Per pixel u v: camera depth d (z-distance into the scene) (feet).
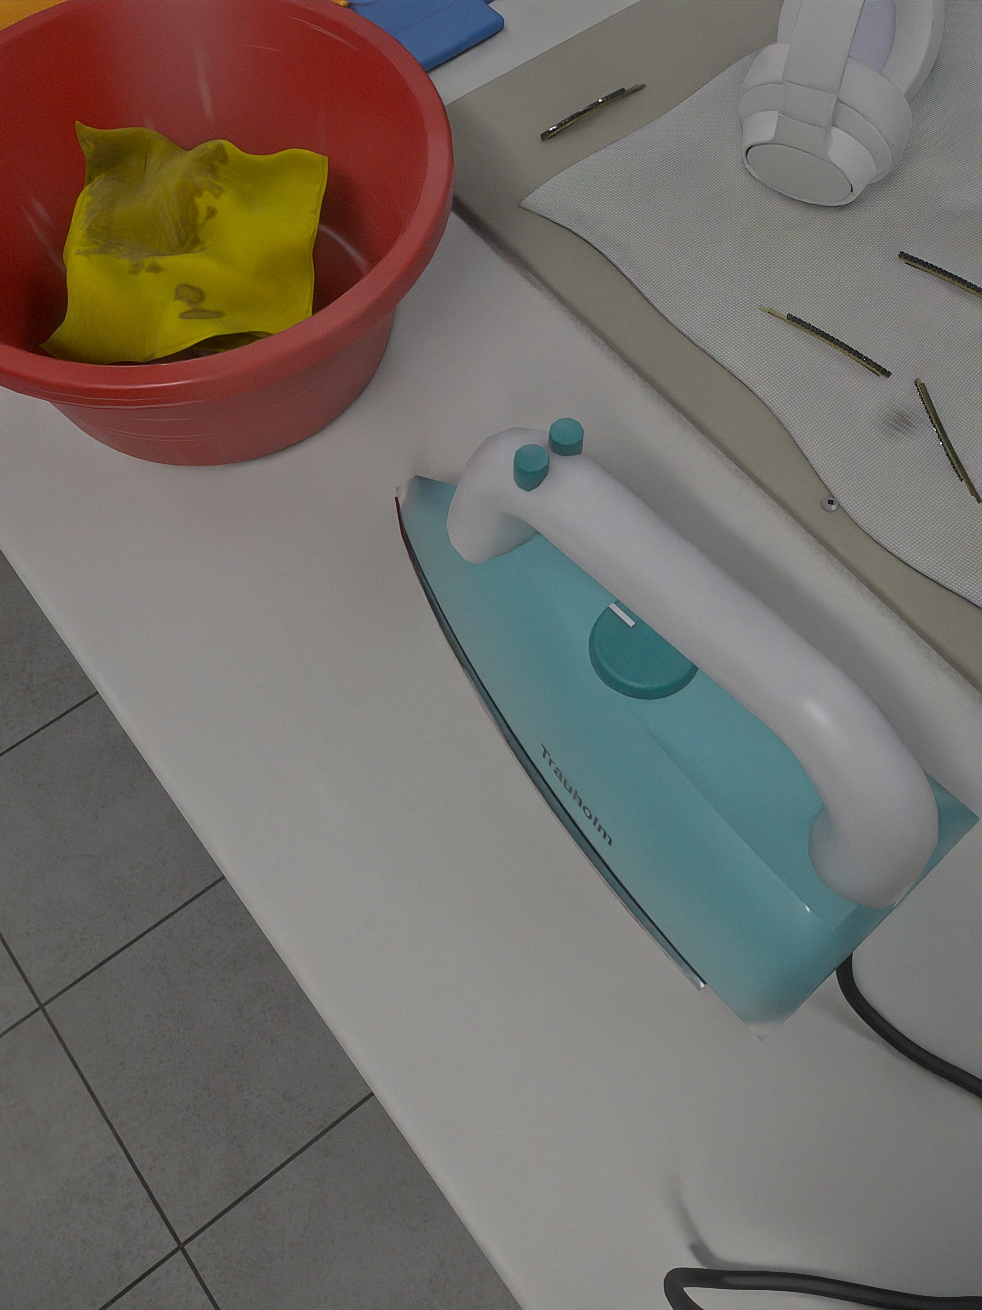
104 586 1.759
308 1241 3.887
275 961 4.302
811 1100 1.416
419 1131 1.410
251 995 4.249
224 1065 4.142
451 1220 3.906
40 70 1.817
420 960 1.501
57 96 1.854
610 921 1.518
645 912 1.499
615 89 2.189
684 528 1.784
